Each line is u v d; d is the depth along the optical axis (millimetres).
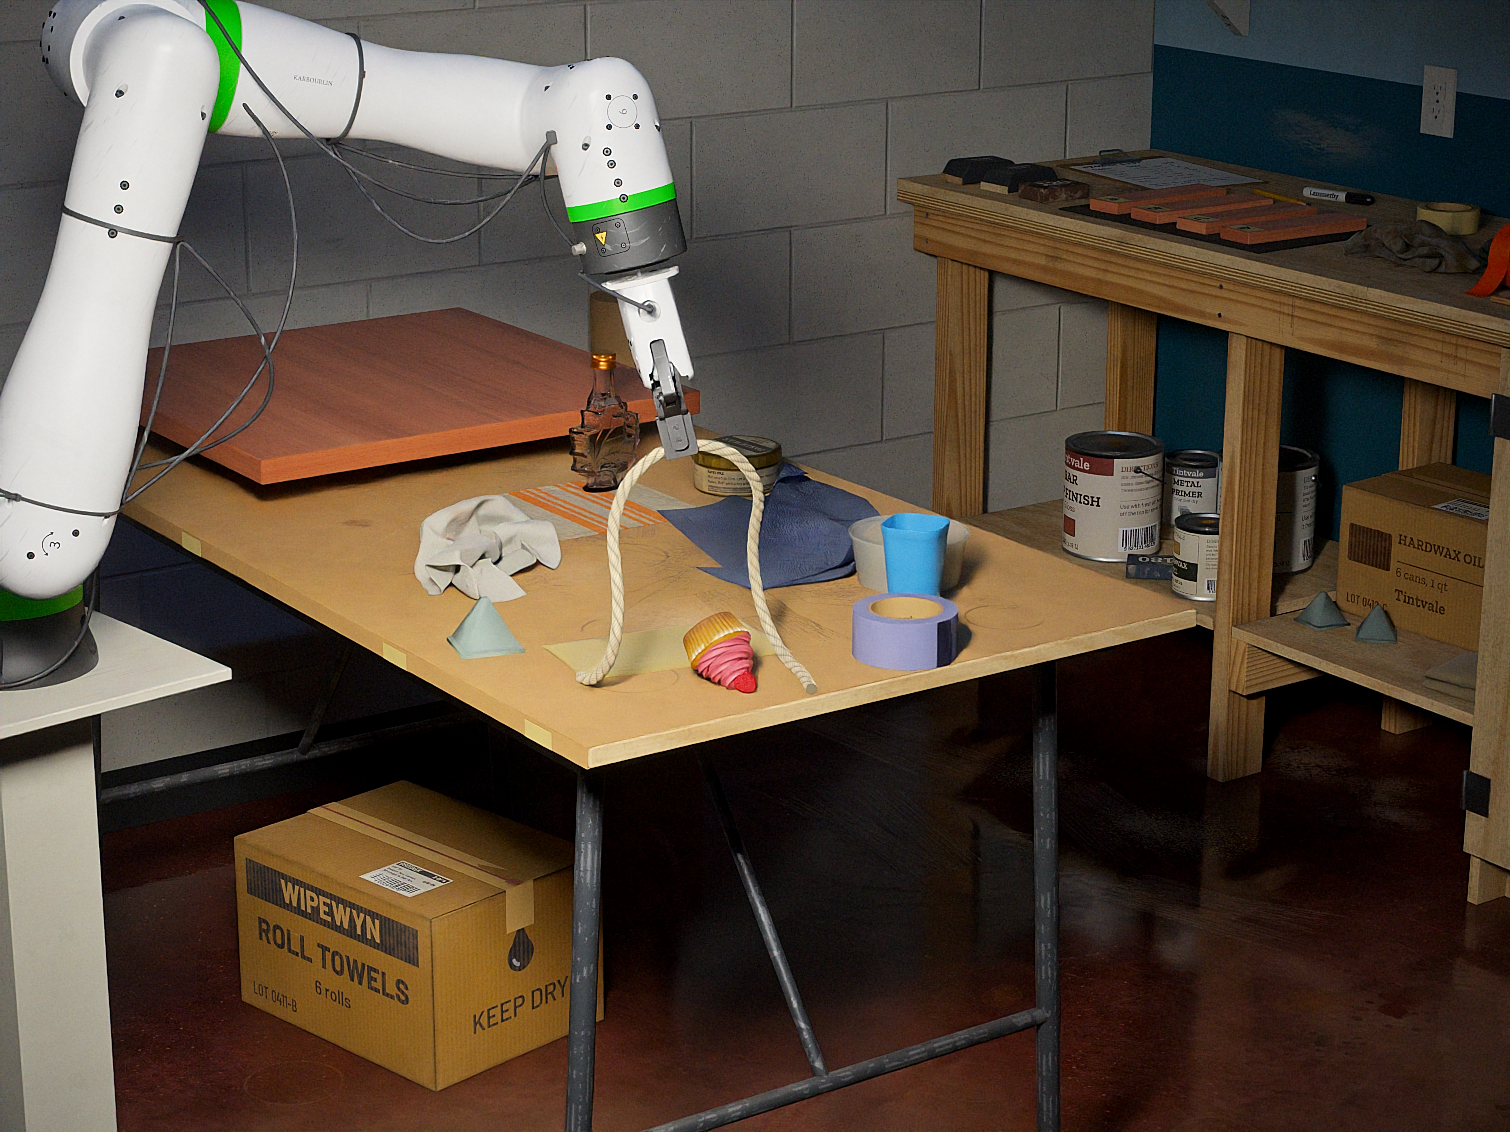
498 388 3789
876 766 5026
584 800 2972
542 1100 3870
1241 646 4870
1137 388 5652
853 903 4480
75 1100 2992
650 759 5050
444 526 3305
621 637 2891
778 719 2914
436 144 2894
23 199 4408
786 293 5238
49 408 2607
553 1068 3957
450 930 3848
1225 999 4167
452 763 5031
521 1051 3990
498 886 3919
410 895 3888
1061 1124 3813
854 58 5201
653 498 3603
